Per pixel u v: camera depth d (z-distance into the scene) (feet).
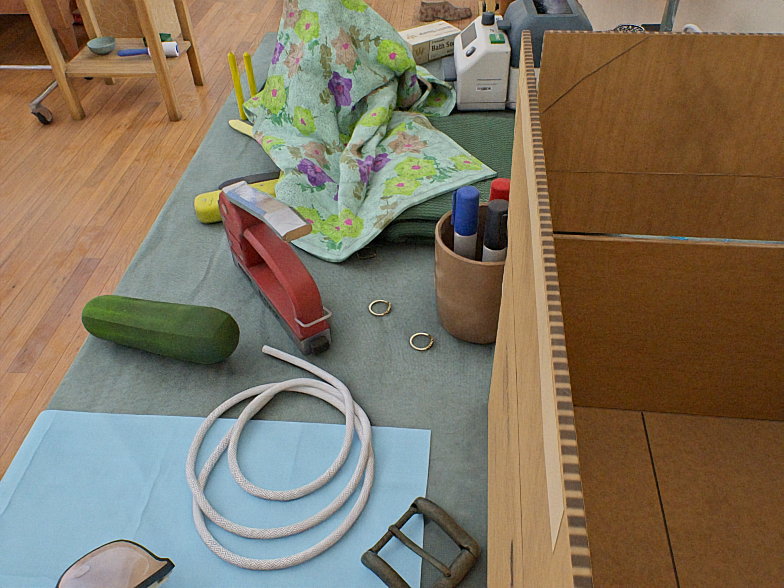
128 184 6.921
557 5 2.629
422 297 1.933
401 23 10.130
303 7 2.298
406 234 2.039
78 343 5.191
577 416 1.564
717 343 1.381
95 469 1.526
